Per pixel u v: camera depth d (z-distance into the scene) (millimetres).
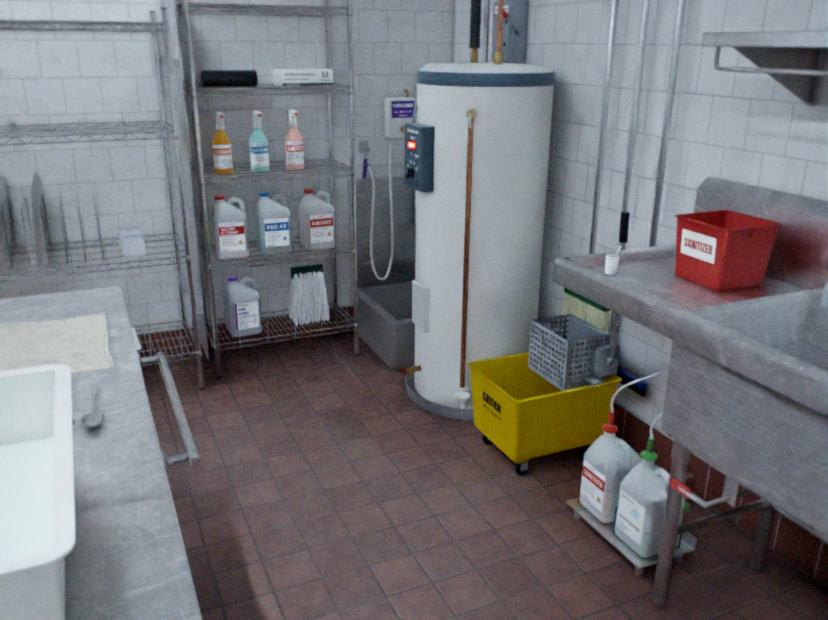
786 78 2021
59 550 747
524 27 3301
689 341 1822
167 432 3126
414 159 3016
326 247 3692
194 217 3241
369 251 4131
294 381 3605
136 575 957
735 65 2312
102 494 1127
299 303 3781
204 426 3177
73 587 935
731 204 2333
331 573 2302
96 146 3408
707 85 2423
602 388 2791
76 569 967
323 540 2455
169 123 3358
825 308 2029
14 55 3168
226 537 2466
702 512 2617
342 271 4109
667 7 2537
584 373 2802
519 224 3016
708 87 2421
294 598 2198
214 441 3058
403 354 3723
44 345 1675
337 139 3859
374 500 2672
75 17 3214
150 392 3481
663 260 2405
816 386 1511
